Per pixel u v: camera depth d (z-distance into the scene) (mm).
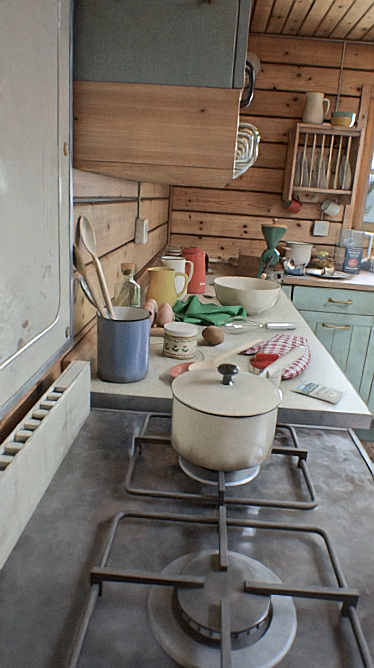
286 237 2690
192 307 1393
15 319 583
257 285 1611
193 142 754
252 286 1618
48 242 680
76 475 636
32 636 397
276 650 397
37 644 390
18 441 559
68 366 765
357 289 2185
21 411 667
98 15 704
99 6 700
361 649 389
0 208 515
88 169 800
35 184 611
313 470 687
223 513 533
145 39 711
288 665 387
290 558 511
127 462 676
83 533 528
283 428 810
